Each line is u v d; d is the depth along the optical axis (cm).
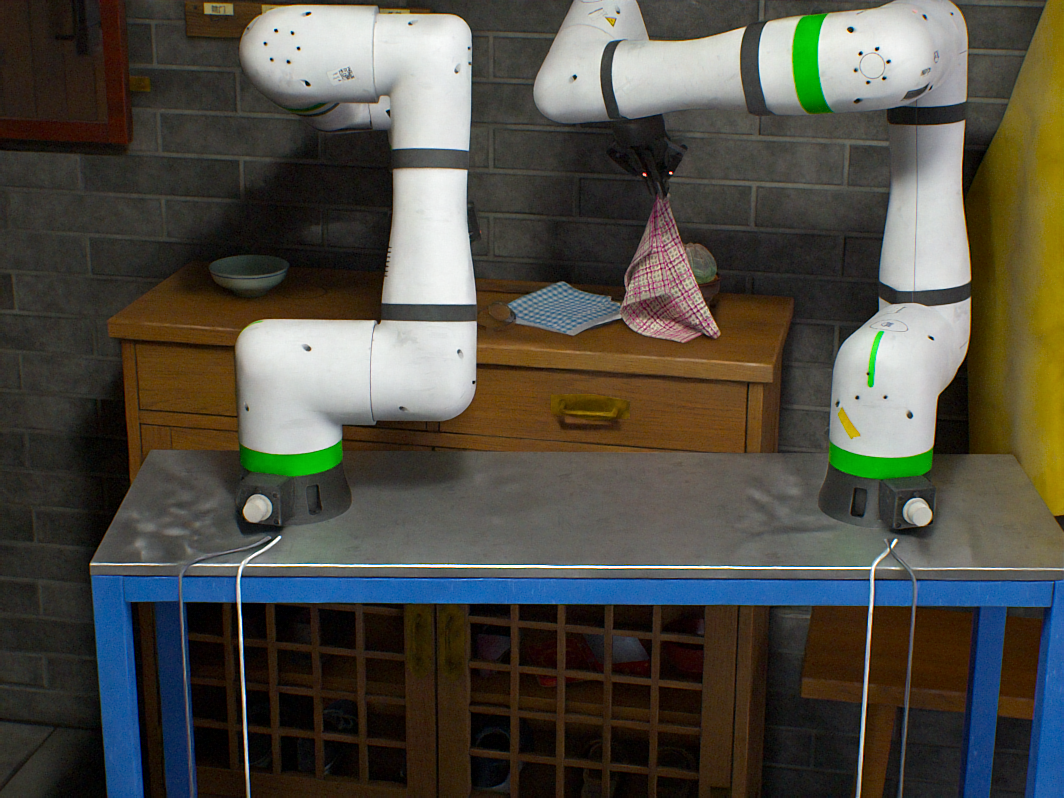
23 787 357.8
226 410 308.3
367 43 248.5
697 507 263.0
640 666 323.5
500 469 276.0
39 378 356.4
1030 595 246.0
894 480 253.8
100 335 351.3
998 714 299.6
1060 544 251.8
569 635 339.1
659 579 245.5
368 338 252.1
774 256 321.8
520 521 258.1
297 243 338.0
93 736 375.8
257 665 327.8
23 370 357.1
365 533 254.1
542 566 244.7
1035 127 299.7
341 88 251.0
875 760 307.2
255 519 250.7
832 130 313.5
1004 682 303.1
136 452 313.9
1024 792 343.9
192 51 330.7
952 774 345.1
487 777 327.5
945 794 346.6
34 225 347.0
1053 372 302.1
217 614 346.3
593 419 296.4
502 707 316.2
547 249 329.3
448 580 245.5
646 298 294.2
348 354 251.0
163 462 277.9
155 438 312.4
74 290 349.4
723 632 303.3
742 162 318.0
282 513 252.6
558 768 317.2
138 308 311.9
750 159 317.6
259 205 337.4
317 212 335.5
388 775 338.4
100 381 354.1
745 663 304.3
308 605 317.0
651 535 253.9
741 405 291.0
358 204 333.5
